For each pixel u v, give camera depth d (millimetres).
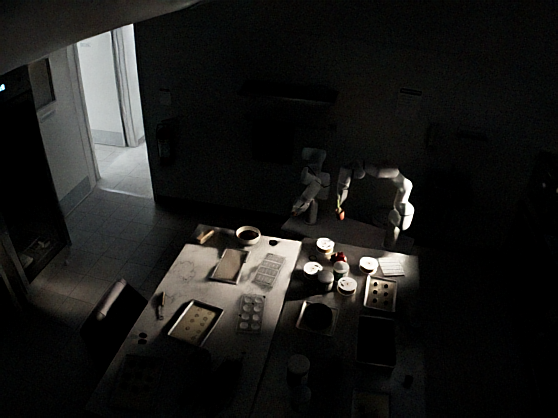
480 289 3676
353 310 2225
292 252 2615
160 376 1799
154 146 4211
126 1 437
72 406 2474
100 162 5380
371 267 2467
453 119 3380
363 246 2950
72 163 4266
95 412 1607
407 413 1706
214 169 4216
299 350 1986
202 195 4442
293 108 3657
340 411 1713
